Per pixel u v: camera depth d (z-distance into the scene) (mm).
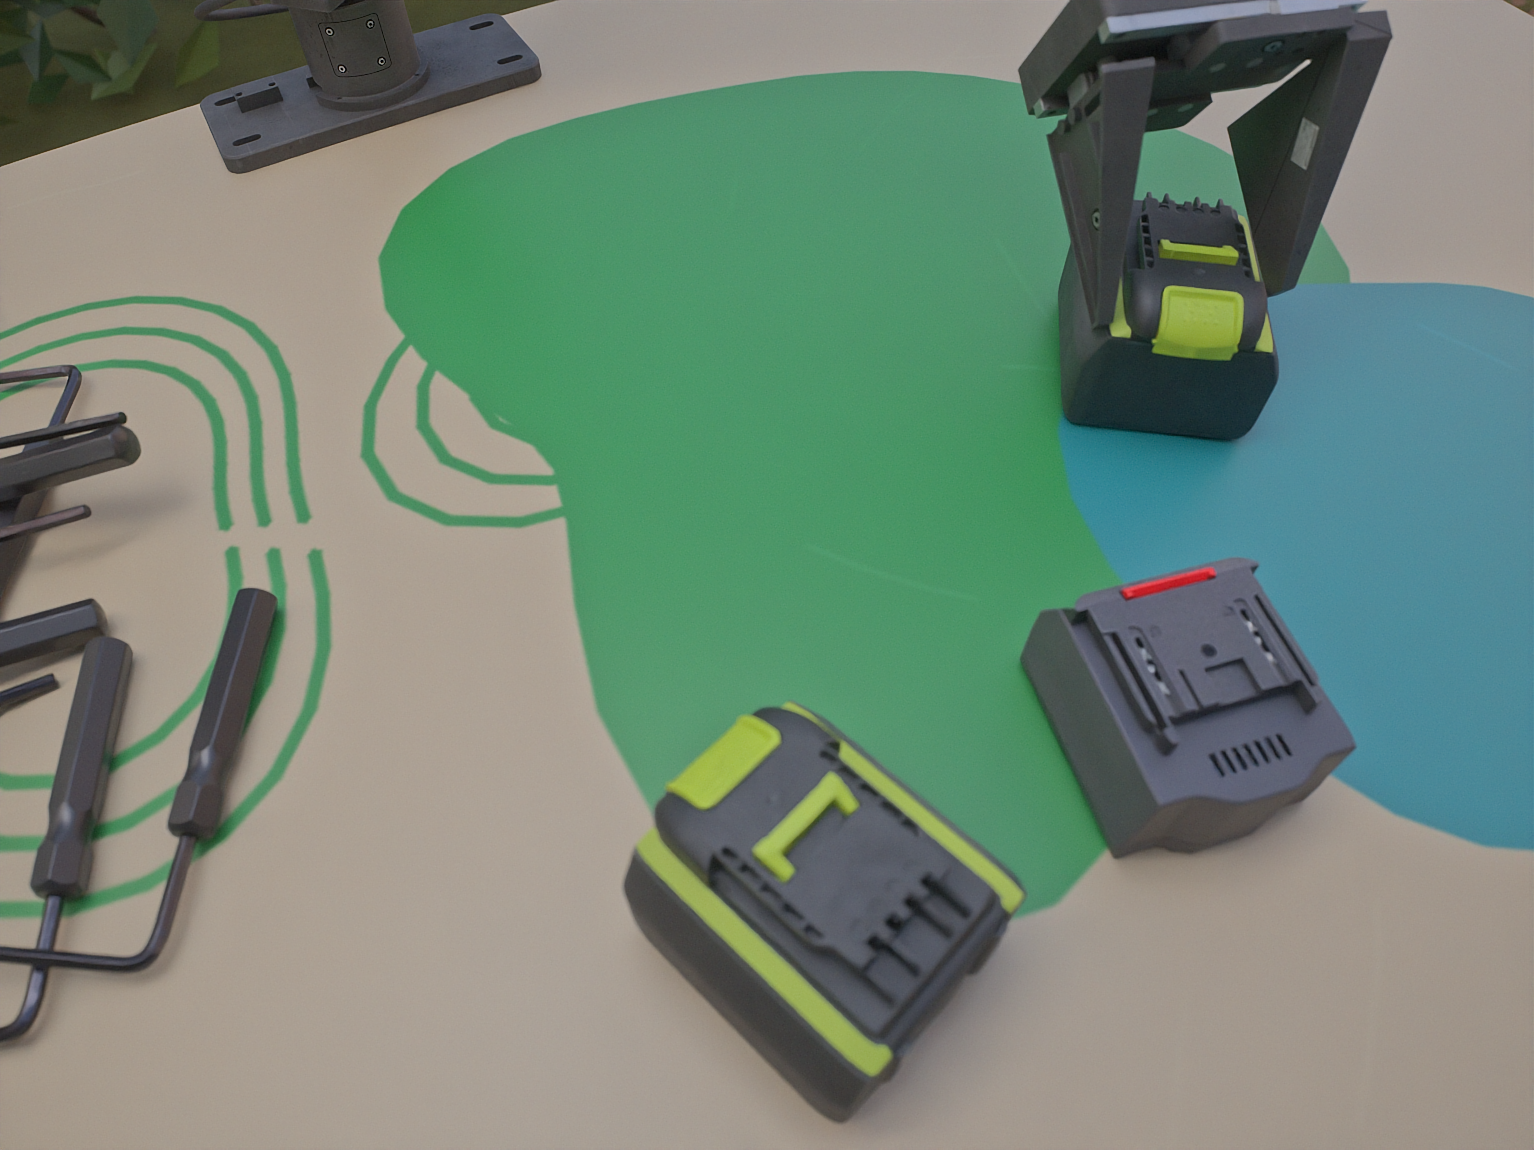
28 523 379
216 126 554
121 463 378
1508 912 319
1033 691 366
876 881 256
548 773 348
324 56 539
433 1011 304
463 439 434
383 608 386
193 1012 303
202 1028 300
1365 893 323
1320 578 394
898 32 627
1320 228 518
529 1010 304
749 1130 286
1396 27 642
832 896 254
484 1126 286
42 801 341
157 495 417
